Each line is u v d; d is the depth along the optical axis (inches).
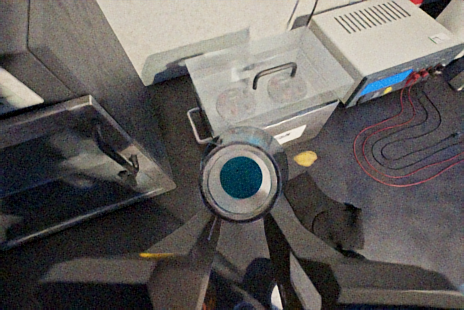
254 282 14.33
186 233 3.21
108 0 14.90
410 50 17.84
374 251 15.02
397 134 19.10
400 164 17.84
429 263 14.63
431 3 27.42
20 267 14.98
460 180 17.14
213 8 18.06
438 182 17.11
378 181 17.23
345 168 17.77
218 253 15.14
